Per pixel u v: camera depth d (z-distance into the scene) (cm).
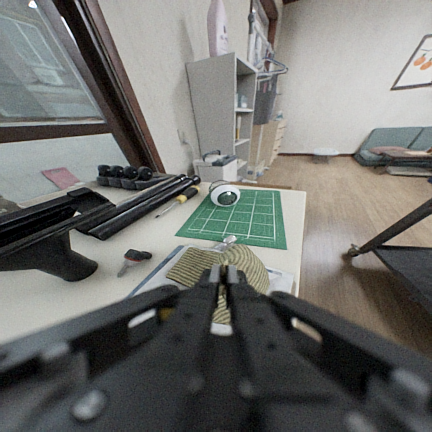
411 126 226.4
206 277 9.8
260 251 25.4
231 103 94.8
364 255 87.8
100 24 52.4
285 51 215.6
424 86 195.8
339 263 84.2
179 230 31.4
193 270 21.3
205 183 55.3
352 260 85.4
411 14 164.3
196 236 29.4
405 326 58.1
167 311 6.6
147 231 32.1
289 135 293.0
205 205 40.2
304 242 99.7
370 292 69.7
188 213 37.5
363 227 109.1
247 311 5.1
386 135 233.3
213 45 83.2
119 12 56.3
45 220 18.5
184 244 28.0
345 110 239.0
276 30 194.2
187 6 78.8
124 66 63.0
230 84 87.8
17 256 15.7
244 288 7.4
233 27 116.9
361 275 77.2
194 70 89.0
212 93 94.4
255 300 6.5
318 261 86.2
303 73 225.4
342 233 105.0
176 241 28.8
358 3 170.2
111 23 55.3
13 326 17.7
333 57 204.5
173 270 21.0
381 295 68.3
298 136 288.9
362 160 234.3
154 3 65.2
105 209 20.8
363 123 242.8
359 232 104.8
